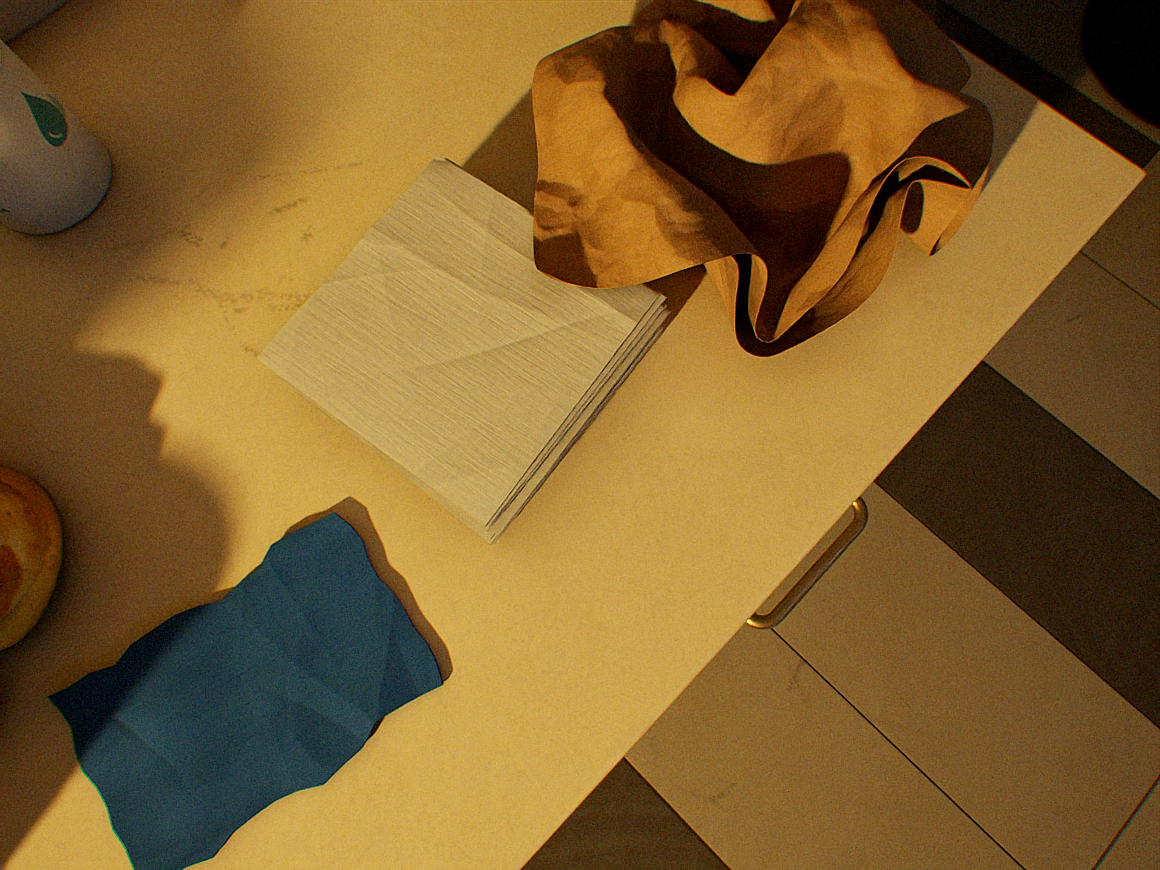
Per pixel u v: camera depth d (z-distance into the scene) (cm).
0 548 29.9
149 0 42.3
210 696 30.5
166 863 28.6
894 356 34.4
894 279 35.6
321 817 29.5
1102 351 129.1
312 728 30.2
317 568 32.1
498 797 29.5
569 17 40.9
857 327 34.9
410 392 30.6
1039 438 125.0
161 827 29.1
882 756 111.3
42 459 34.3
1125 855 106.3
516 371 30.7
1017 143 37.6
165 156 39.1
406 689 30.5
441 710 30.5
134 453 34.2
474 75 40.0
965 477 123.4
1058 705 112.5
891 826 108.4
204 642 31.2
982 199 36.7
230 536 32.9
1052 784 109.3
